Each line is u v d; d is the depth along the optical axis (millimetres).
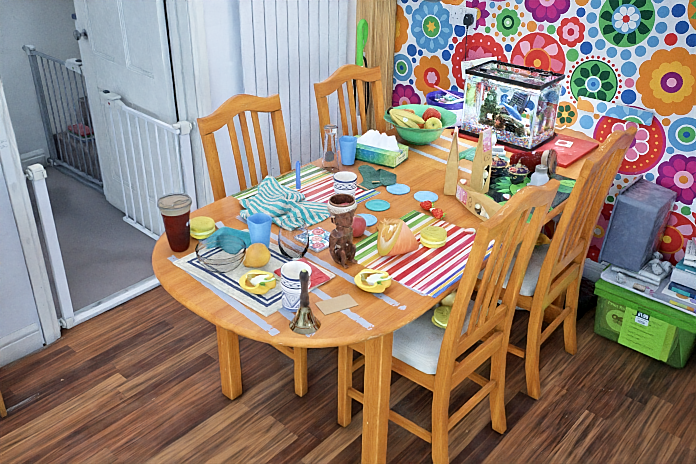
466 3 3211
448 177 2372
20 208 2538
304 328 1693
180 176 3123
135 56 3171
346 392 2356
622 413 2525
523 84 2630
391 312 1779
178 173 3251
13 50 4025
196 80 2957
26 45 4021
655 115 2824
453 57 3359
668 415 2522
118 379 2641
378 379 1921
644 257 2779
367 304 1809
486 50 3227
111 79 3395
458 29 3287
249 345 2831
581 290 3074
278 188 2373
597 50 2886
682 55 2680
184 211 1957
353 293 1853
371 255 2029
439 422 2093
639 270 2802
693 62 2663
